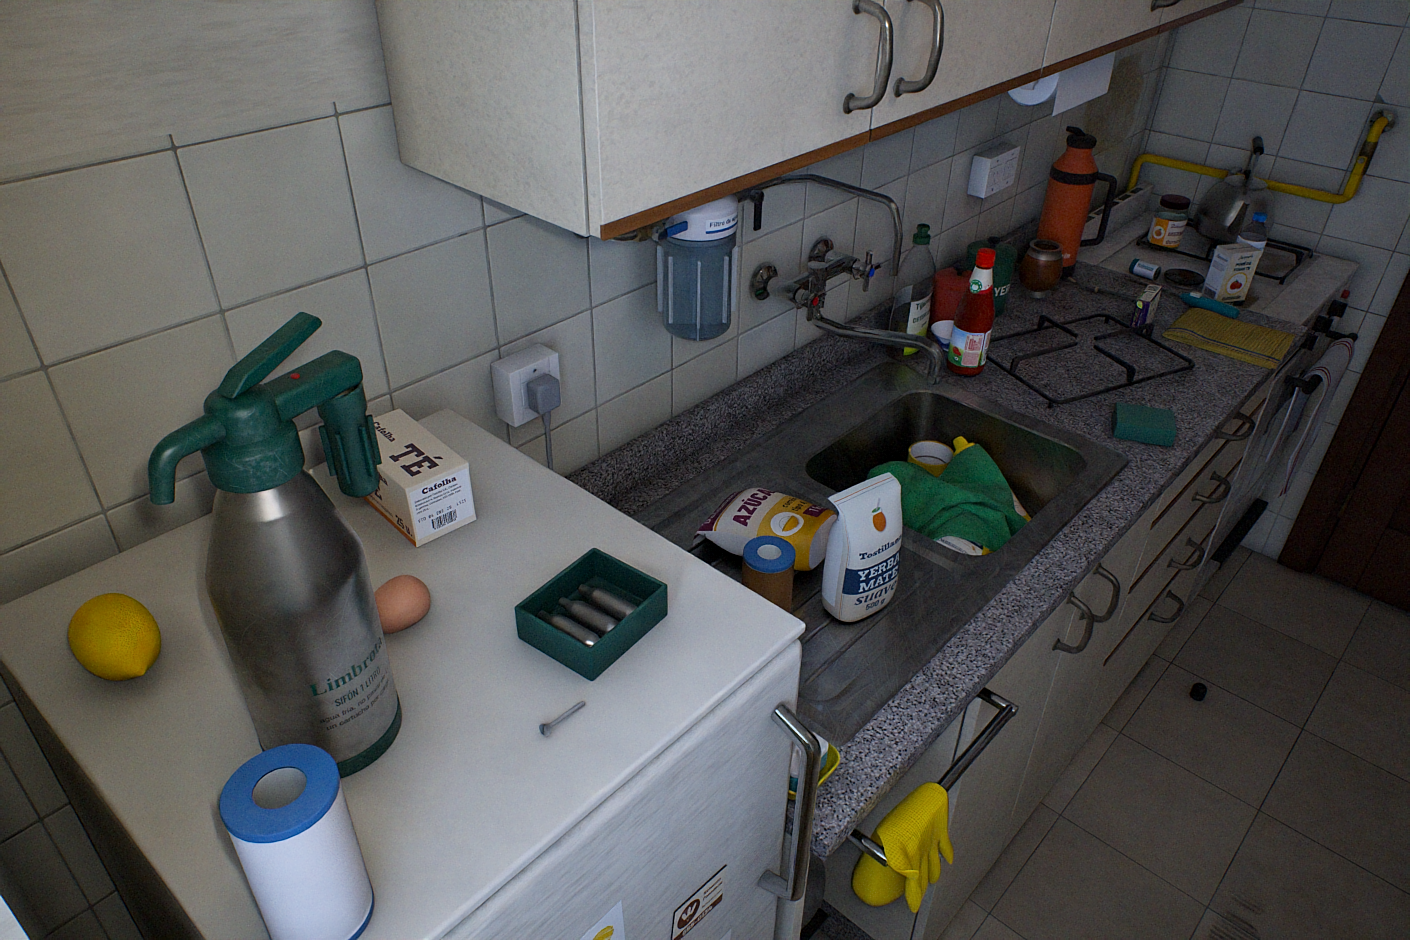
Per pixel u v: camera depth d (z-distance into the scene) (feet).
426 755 2.427
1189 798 7.033
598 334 4.391
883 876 3.712
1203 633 8.399
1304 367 7.638
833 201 5.358
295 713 2.217
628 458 4.788
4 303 2.647
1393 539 8.465
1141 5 4.920
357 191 3.264
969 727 4.515
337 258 3.305
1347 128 7.482
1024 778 5.843
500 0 2.667
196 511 3.290
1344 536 8.721
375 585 2.927
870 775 3.525
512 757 2.427
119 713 2.520
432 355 3.755
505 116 2.856
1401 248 7.567
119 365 2.924
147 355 2.972
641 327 4.589
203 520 3.164
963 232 6.661
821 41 3.178
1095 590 5.251
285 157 3.044
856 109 3.397
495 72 2.805
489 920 2.177
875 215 5.737
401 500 3.007
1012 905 6.334
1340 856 6.687
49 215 2.643
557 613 2.820
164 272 2.914
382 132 3.248
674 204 2.959
